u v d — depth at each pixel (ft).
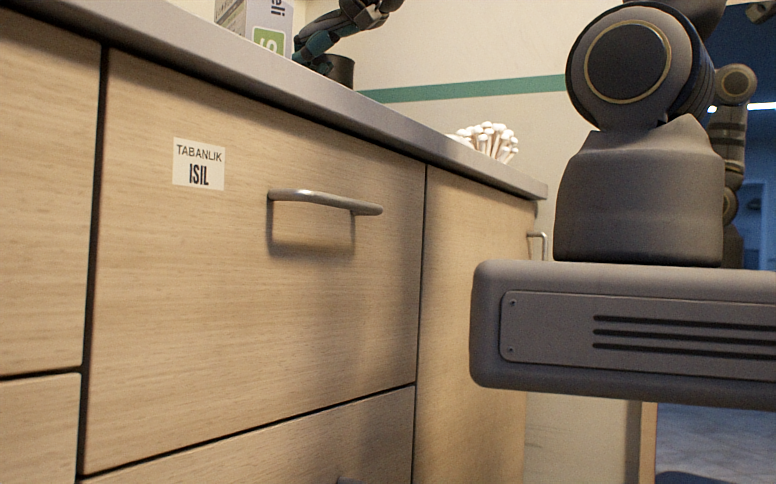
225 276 1.663
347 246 2.155
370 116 2.122
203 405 1.609
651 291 1.352
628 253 1.749
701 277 1.339
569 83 1.930
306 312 1.968
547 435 3.937
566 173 1.900
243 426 1.738
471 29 4.268
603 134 1.865
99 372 1.350
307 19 4.827
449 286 2.885
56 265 1.260
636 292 1.358
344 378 2.163
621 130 1.837
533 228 3.946
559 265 1.408
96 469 1.350
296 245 1.916
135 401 1.431
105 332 1.359
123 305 1.396
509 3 4.165
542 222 4.009
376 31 4.572
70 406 1.294
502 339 1.407
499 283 1.417
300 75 1.794
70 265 1.286
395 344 2.464
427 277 2.689
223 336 1.663
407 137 2.349
